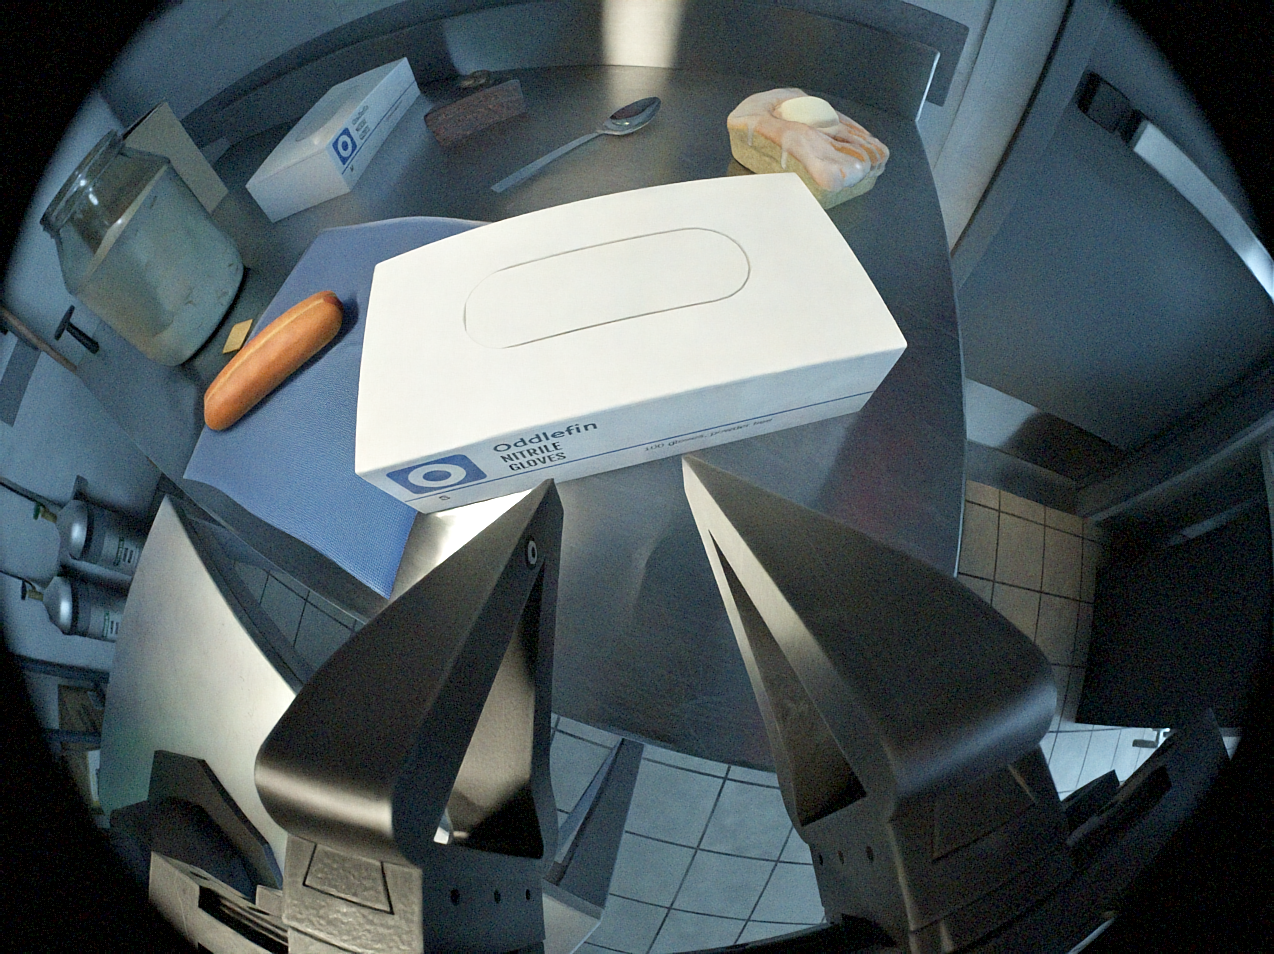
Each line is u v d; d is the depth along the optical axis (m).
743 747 0.180
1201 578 0.471
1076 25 0.142
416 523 0.228
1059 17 0.151
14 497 0.396
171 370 0.301
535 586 0.082
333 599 0.214
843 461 0.226
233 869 0.127
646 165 0.322
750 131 0.271
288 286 0.310
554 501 0.096
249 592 0.263
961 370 0.241
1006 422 0.968
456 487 0.204
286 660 0.227
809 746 0.058
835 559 0.053
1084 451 0.898
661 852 0.817
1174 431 0.601
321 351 0.277
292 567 0.222
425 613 0.055
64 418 0.615
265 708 0.195
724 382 0.172
